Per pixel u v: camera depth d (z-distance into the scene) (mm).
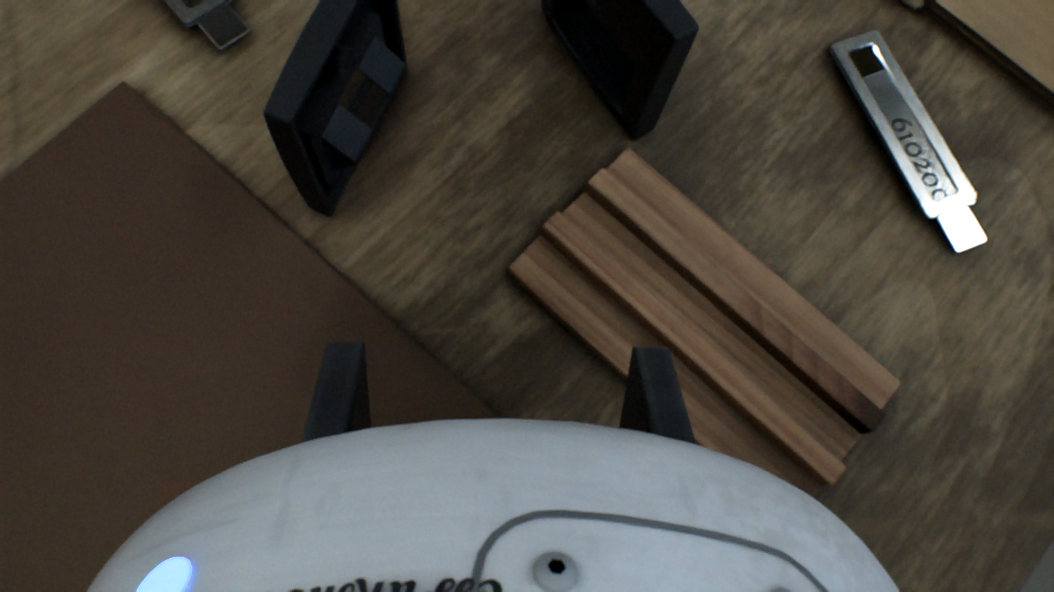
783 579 54
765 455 251
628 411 96
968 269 282
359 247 267
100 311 249
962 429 265
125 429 240
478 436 62
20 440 236
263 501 58
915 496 257
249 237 260
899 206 287
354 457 60
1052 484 262
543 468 58
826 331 265
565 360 261
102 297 251
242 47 285
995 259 284
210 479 66
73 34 281
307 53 215
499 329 262
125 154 265
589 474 58
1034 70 300
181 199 262
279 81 212
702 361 250
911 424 264
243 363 248
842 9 310
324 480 58
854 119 296
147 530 63
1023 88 306
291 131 212
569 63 293
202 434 241
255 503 58
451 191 275
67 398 241
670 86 257
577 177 280
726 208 281
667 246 260
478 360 259
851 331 272
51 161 262
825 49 304
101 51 280
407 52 289
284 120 209
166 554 57
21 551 228
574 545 52
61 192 259
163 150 266
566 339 263
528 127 284
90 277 252
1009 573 252
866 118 296
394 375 251
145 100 271
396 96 284
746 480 63
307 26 218
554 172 280
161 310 251
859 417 249
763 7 307
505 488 56
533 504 55
